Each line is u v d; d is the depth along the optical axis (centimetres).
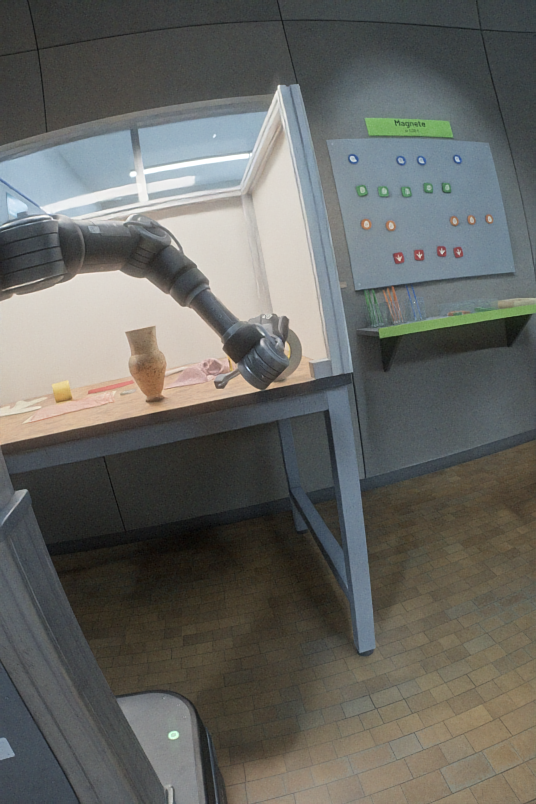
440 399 221.1
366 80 186.8
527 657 94.5
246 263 173.8
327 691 102.2
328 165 192.2
